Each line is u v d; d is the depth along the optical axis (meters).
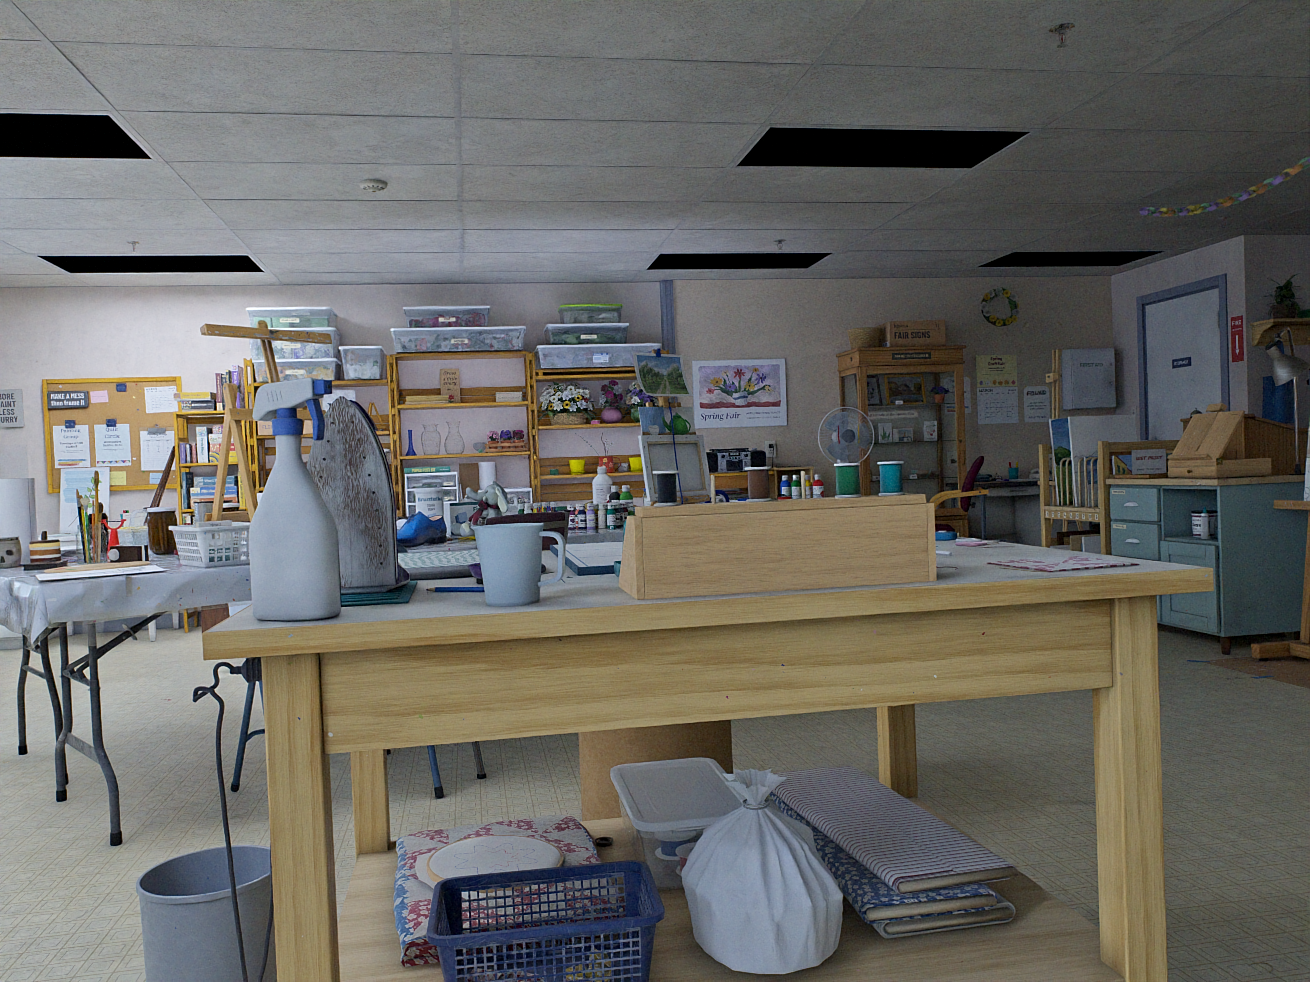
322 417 1.169
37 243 5.710
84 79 3.462
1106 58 3.652
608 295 7.598
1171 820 2.666
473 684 1.199
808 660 1.270
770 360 7.725
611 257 6.705
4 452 6.907
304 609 1.152
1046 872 2.368
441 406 7.111
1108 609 1.340
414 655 1.187
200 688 1.250
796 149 4.567
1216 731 3.477
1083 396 8.032
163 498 7.087
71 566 3.121
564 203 5.314
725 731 2.698
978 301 8.025
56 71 3.393
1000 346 8.064
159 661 5.753
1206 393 7.227
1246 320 6.837
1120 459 5.589
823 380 7.816
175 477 7.085
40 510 6.953
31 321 6.922
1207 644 5.002
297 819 1.158
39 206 4.988
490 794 3.112
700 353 7.646
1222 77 3.886
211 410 6.881
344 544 1.331
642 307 7.644
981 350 8.037
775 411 7.739
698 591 1.234
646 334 7.653
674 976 1.401
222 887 1.946
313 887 1.162
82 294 6.973
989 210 5.857
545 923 1.508
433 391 7.365
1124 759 1.337
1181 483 4.893
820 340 7.806
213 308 7.121
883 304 7.889
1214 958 1.941
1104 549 5.508
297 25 3.119
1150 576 1.294
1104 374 8.060
